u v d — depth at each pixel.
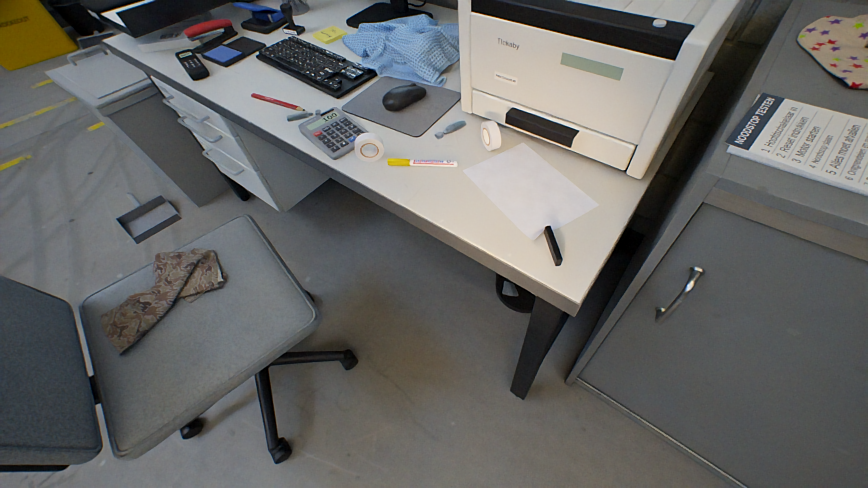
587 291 0.540
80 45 2.783
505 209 0.643
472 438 1.083
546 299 0.572
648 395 0.919
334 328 1.321
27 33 2.639
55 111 2.323
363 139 0.698
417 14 1.147
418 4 1.226
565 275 0.557
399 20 1.120
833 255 0.442
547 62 0.614
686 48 0.484
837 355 0.529
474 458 1.051
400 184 0.697
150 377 0.772
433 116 0.819
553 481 1.008
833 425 0.621
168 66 1.045
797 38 0.630
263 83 0.960
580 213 0.629
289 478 1.047
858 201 0.412
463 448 1.068
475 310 1.335
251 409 1.166
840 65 0.569
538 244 0.595
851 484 0.692
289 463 1.069
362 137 0.703
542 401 1.134
